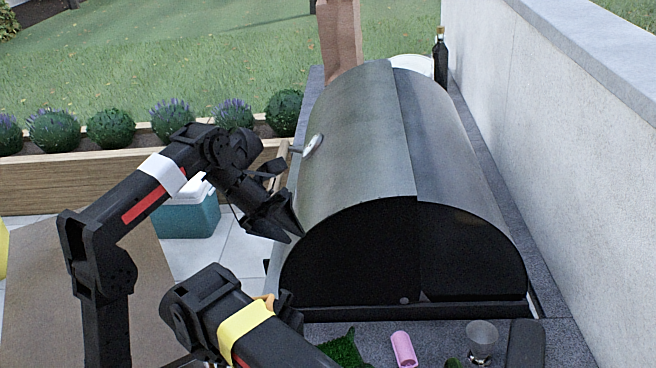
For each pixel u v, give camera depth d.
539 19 1.031
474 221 0.885
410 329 0.985
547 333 0.943
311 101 2.063
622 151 0.750
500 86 1.392
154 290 1.846
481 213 0.894
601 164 0.818
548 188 1.063
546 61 1.035
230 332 0.471
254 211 0.856
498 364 0.897
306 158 1.214
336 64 2.148
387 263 0.941
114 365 0.722
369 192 0.884
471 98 1.783
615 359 0.818
